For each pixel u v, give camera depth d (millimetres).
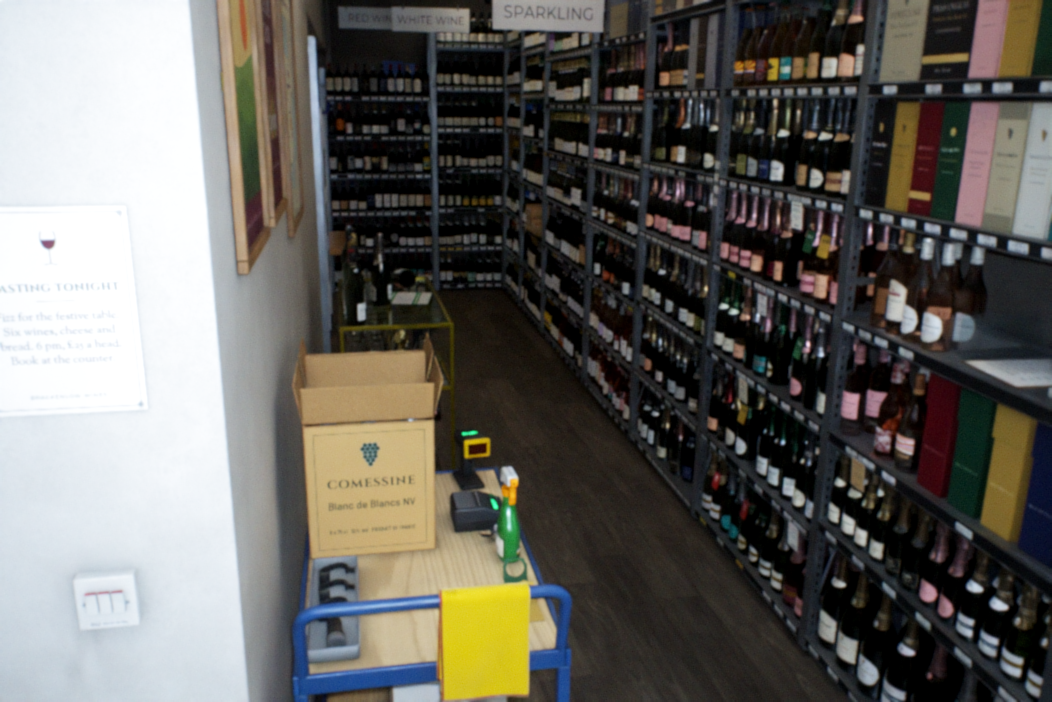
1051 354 2405
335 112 8838
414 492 2080
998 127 2121
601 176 5663
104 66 1155
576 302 6289
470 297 8803
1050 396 2040
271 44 2320
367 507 2068
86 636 1363
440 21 7058
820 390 2989
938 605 2460
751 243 3504
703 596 3493
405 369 2206
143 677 1400
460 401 5738
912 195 2463
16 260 1196
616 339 5335
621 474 4635
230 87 1435
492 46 8566
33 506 1294
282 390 2325
